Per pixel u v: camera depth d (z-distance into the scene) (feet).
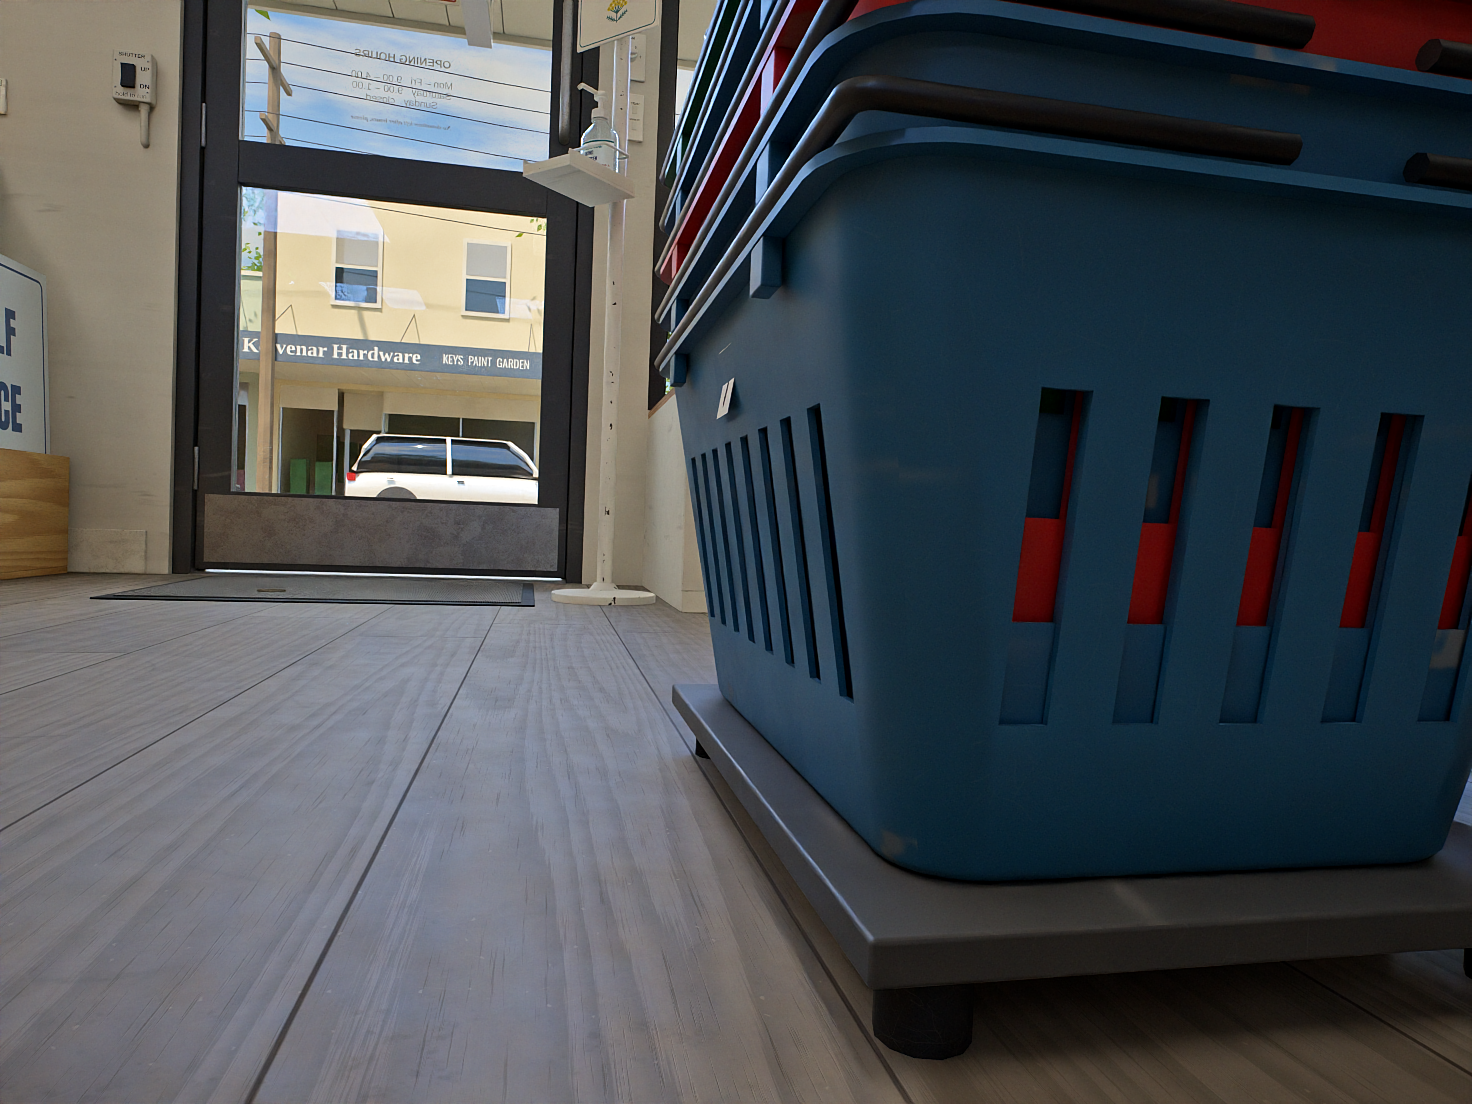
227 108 7.103
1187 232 0.893
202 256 7.102
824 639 1.151
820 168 0.877
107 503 6.919
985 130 0.809
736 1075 0.888
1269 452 1.015
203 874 1.323
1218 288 0.911
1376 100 0.920
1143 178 0.872
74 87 6.782
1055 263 0.873
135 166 6.882
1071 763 0.985
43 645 3.351
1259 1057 0.954
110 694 2.540
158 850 1.408
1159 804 1.018
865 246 0.883
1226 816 1.038
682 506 5.614
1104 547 0.942
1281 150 0.865
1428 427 0.990
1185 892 1.007
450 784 1.812
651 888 1.334
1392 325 0.957
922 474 0.904
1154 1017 1.026
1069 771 0.987
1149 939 0.919
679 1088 0.864
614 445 6.100
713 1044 0.939
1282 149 0.865
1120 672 0.991
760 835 1.582
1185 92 0.879
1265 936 0.947
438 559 7.533
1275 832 1.056
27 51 6.713
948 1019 0.929
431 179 7.429
